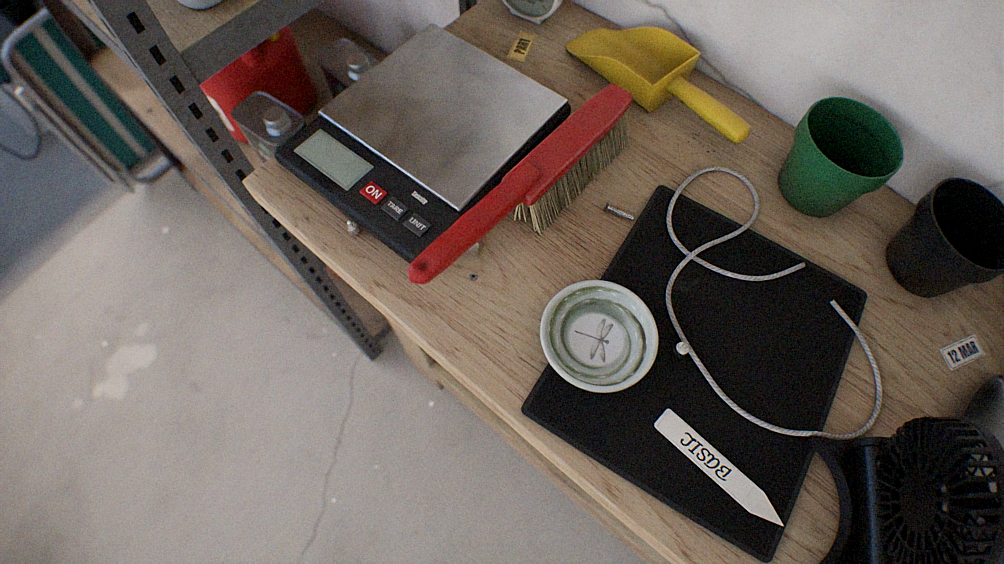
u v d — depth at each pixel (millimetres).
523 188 427
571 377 398
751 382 421
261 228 703
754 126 547
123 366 1282
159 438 1204
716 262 470
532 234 486
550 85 569
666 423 404
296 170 492
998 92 375
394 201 472
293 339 1322
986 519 257
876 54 435
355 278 464
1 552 1050
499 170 484
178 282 1390
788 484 385
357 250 477
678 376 423
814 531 373
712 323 444
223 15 481
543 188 440
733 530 371
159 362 1289
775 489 384
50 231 1463
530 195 433
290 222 490
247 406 1245
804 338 438
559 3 576
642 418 408
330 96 994
